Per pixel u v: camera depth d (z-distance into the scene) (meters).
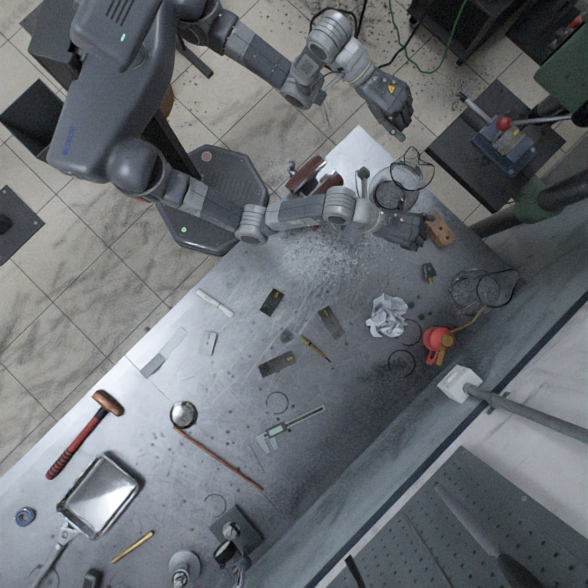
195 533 1.199
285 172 2.189
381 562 0.731
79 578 1.192
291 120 2.207
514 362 0.945
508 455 0.719
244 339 1.236
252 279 1.248
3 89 2.225
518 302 1.185
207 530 1.200
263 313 1.241
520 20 2.107
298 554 1.038
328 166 1.270
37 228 2.162
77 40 0.679
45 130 2.040
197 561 1.180
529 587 0.453
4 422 2.107
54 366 2.125
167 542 1.198
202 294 1.230
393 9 2.247
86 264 2.160
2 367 2.126
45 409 2.113
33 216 2.166
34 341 2.134
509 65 2.225
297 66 0.918
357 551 0.849
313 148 2.197
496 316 1.231
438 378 1.209
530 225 1.678
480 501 0.657
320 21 0.766
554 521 0.528
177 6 0.908
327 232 1.256
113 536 1.199
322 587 0.846
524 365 0.902
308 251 1.253
